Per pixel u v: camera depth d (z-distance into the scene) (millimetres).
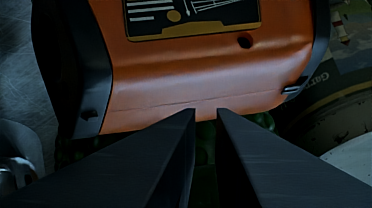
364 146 387
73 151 321
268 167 99
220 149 124
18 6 402
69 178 93
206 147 306
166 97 215
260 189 91
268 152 105
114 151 104
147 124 226
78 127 216
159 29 208
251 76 220
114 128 223
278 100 239
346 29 405
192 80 212
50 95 232
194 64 209
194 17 213
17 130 495
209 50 210
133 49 203
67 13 203
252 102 234
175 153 107
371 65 394
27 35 425
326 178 94
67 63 206
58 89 221
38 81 467
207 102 225
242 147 107
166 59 205
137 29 206
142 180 93
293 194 89
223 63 212
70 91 209
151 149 106
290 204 86
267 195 89
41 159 513
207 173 294
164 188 99
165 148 107
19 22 413
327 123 386
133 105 214
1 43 425
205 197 284
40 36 229
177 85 212
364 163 408
